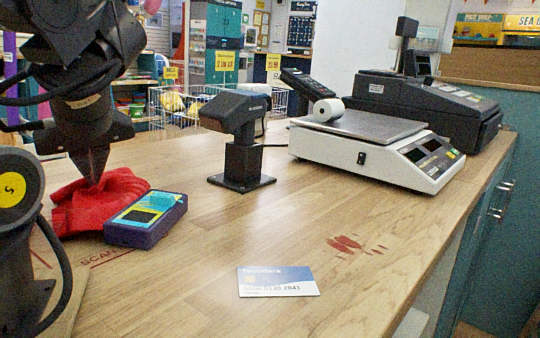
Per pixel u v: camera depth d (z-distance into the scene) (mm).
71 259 414
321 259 457
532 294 1545
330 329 343
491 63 2178
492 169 912
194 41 6719
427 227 567
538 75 1967
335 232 528
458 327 1705
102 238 462
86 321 328
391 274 437
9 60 2208
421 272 447
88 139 427
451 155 811
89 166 489
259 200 615
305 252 470
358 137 725
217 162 788
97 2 341
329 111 785
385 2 3145
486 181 841
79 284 359
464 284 1257
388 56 3224
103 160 490
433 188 663
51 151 418
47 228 305
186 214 544
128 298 361
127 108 4439
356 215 589
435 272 976
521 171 1476
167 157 793
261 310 360
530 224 1496
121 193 542
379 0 3168
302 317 355
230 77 7264
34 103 305
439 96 1040
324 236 514
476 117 995
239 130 637
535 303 1546
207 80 6809
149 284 384
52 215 503
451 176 770
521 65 2036
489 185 924
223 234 497
